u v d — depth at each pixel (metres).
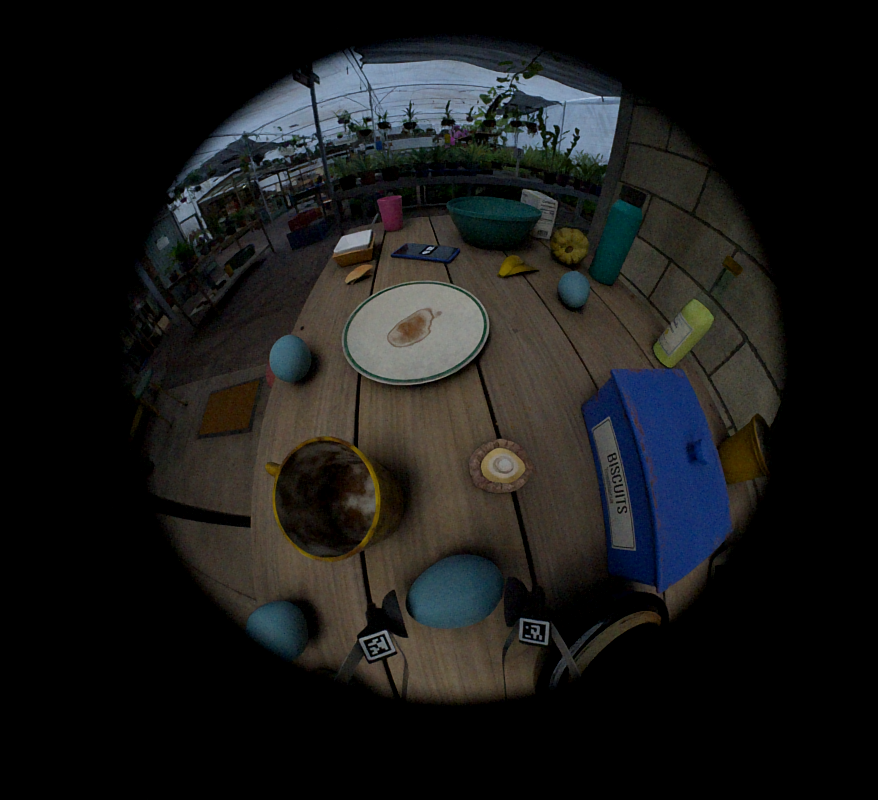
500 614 0.108
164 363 1.262
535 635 0.054
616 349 0.284
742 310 0.245
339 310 0.338
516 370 0.261
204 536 0.464
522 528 0.164
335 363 0.269
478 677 0.061
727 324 0.311
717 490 0.083
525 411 0.228
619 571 0.102
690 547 0.065
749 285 0.200
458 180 1.274
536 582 0.126
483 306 0.304
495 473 0.174
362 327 0.293
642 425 0.134
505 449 0.187
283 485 0.113
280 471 0.112
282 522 0.094
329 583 0.118
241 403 1.000
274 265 2.320
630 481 0.129
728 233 0.212
